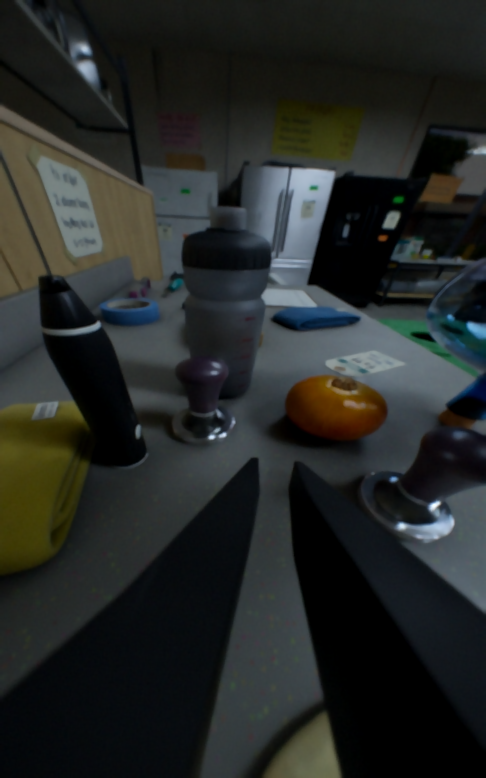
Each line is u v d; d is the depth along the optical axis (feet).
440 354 2.692
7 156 1.214
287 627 0.427
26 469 0.562
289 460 0.736
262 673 0.381
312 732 0.324
